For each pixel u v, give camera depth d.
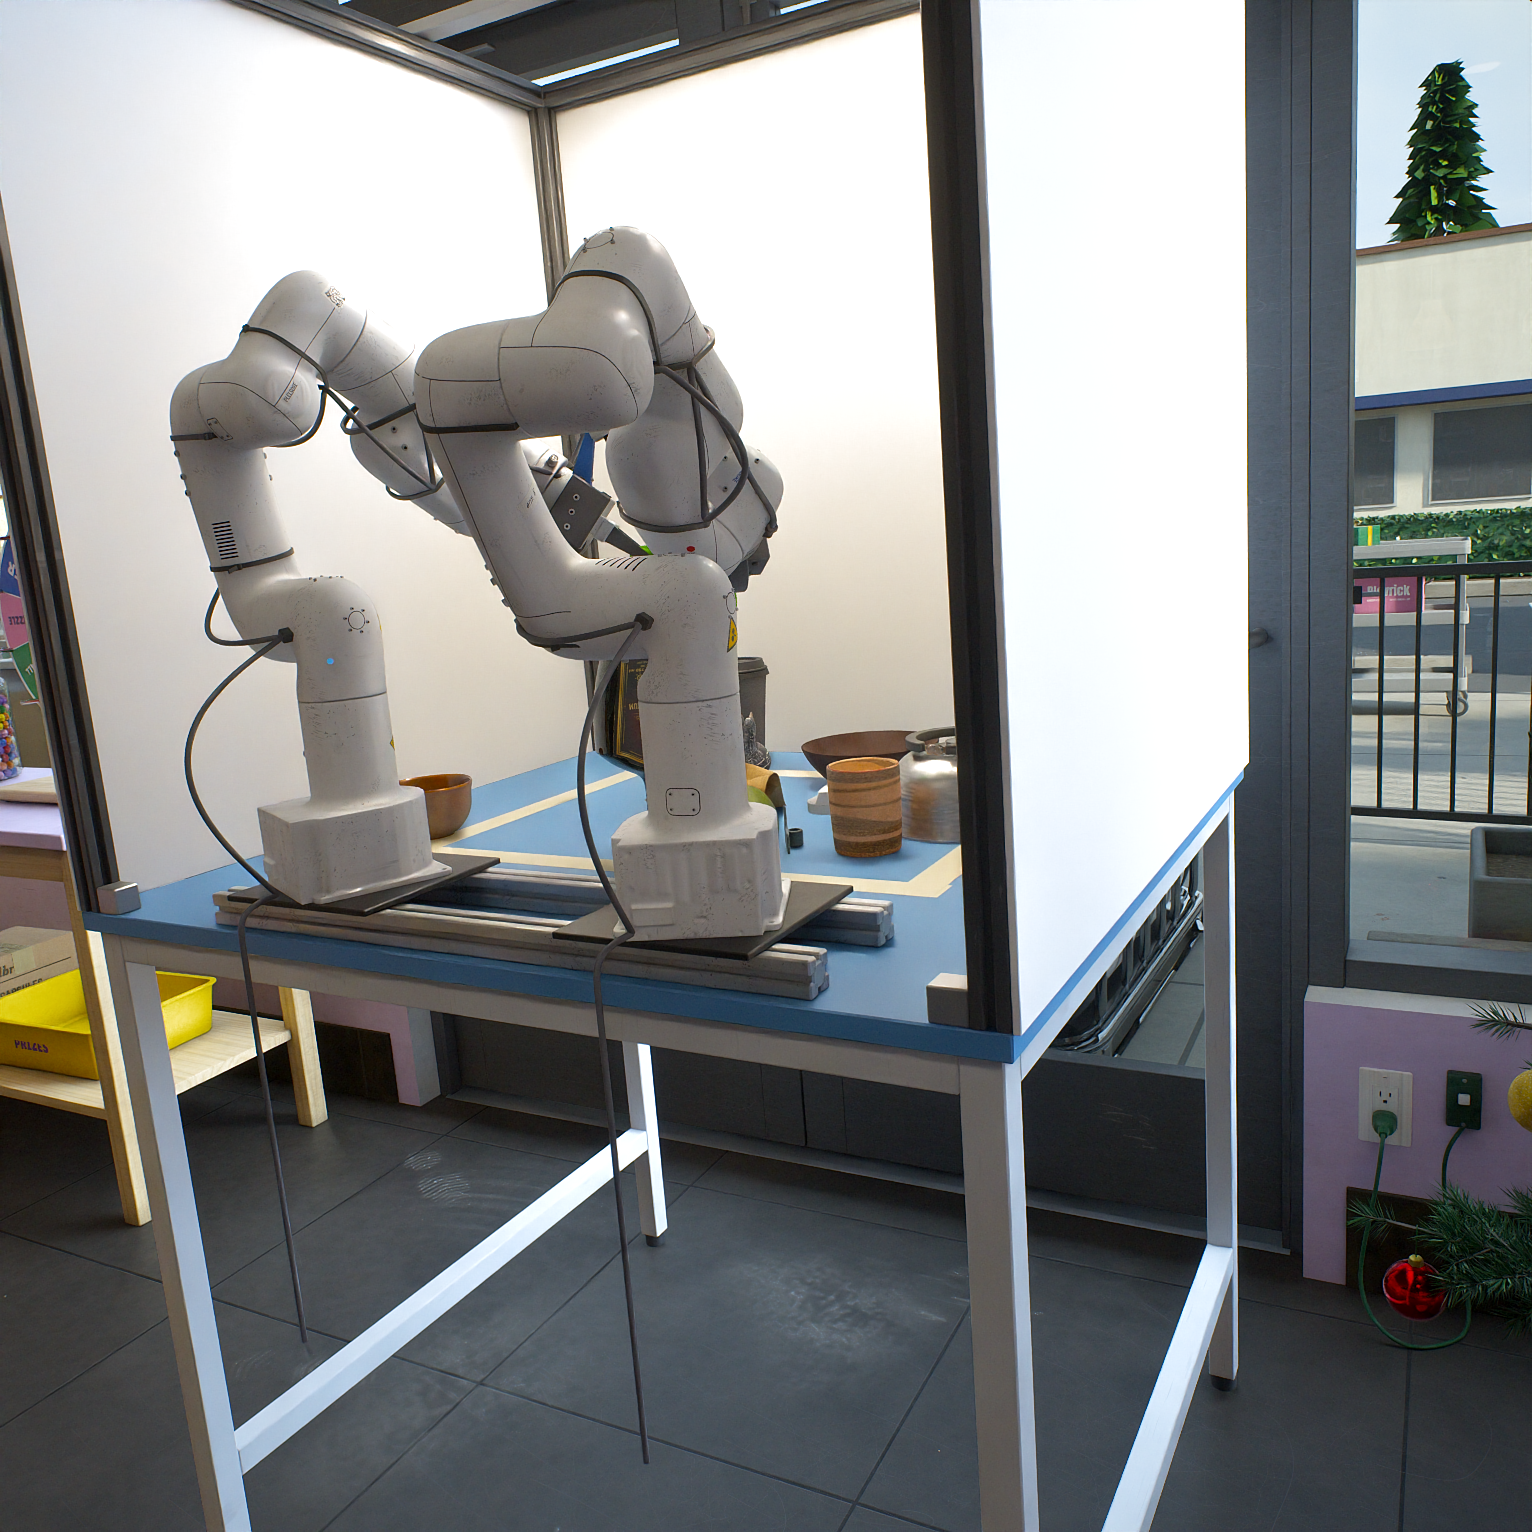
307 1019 2.730
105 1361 1.989
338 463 1.592
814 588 1.843
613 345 0.820
